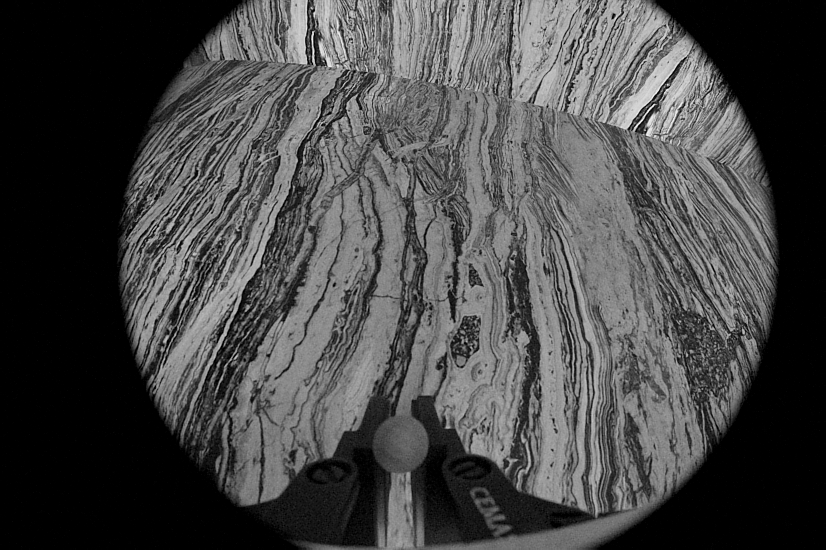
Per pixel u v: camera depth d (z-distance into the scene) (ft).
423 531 0.196
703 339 0.686
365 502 0.170
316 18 1.110
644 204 0.988
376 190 0.831
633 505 0.447
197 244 0.642
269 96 1.074
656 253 0.848
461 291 0.674
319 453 0.449
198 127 0.910
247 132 0.919
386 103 1.135
